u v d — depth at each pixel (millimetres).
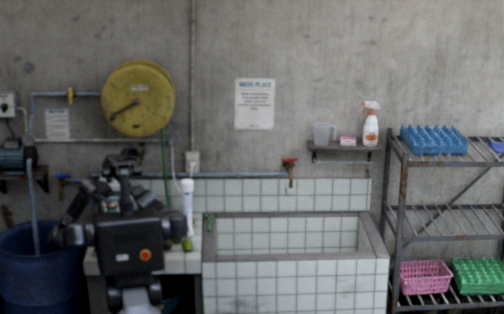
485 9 4383
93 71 3837
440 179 4689
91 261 3608
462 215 4823
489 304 4567
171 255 3785
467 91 4534
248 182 4319
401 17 4254
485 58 4492
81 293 3880
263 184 4351
